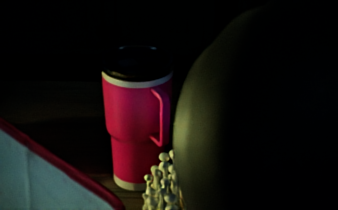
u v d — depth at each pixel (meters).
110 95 1.097
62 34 3.366
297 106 0.235
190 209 0.272
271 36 0.250
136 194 1.159
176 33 3.369
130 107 1.090
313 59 0.239
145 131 1.109
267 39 0.250
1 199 0.791
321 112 0.233
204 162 0.253
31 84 1.435
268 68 0.243
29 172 0.736
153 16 3.335
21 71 3.505
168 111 1.070
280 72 0.239
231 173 0.244
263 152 0.238
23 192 0.749
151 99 1.088
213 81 0.256
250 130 0.241
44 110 1.358
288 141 0.234
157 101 1.094
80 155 1.243
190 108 0.261
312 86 0.236
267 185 0.238
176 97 1.399
